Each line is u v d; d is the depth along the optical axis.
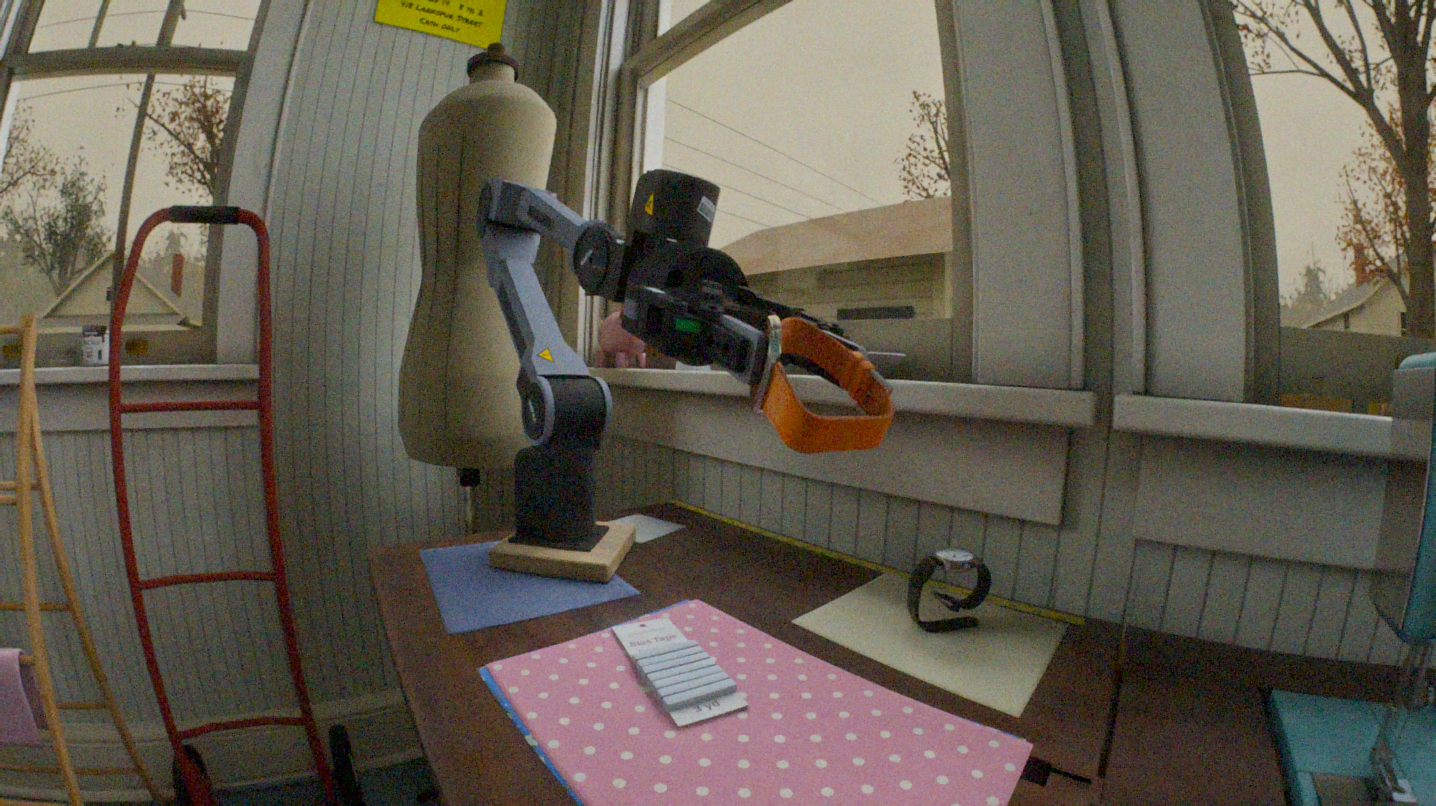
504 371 0.790
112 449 0.434
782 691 0.303
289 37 0.739
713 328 0.247
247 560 0.790
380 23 0.905
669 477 0.897
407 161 1.017
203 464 0.718
